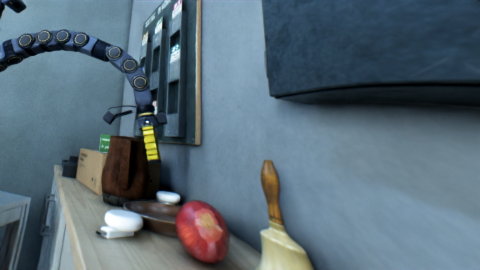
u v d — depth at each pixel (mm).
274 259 427
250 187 587
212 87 807
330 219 447
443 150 369
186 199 824
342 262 442
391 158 394
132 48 1819
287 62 443
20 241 815
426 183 377
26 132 1656
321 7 402
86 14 1987
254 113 618
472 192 360
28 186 1562
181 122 886
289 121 523
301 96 432
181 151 914
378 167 403
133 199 712
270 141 558
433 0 313
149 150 628
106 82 1841
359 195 418
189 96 894
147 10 1642
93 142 1700
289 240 434
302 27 427
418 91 330
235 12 766
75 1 2008
